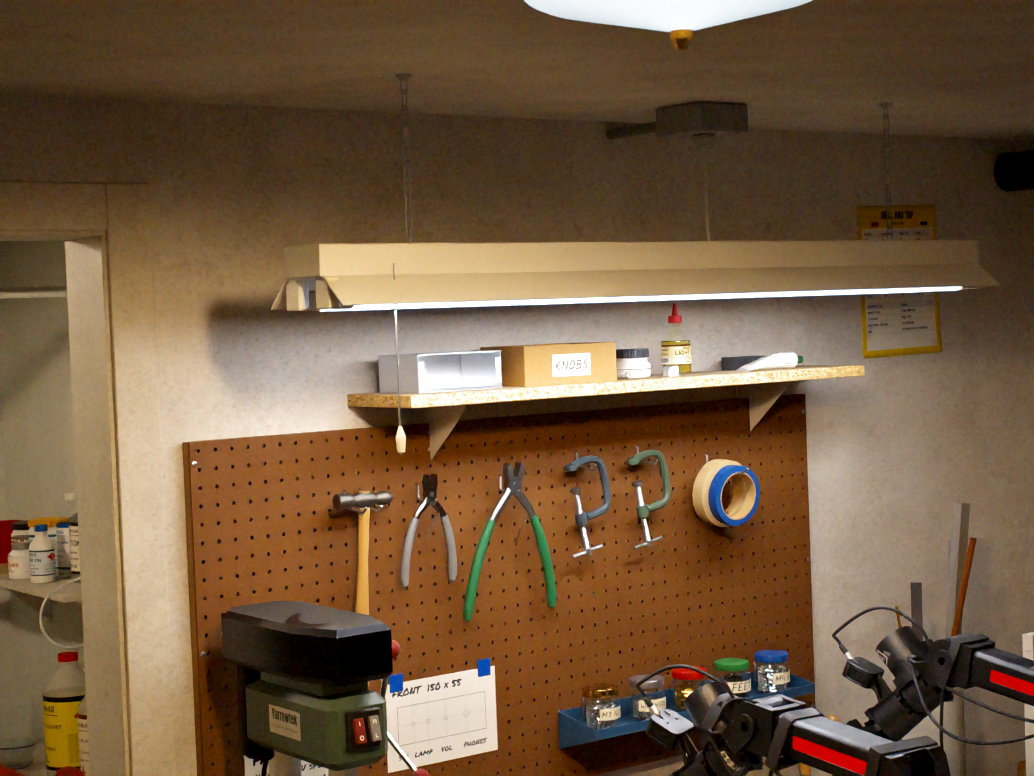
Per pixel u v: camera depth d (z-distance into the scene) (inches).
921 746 80.86
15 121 92.46
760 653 121.01
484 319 110.23
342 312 104.19
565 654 112.94
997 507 139.57
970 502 137.64
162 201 97.38
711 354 121.51
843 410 129.22
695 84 98.60
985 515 138.71
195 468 97.60
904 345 132.98
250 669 95.05
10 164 92.31
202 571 97.88
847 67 93.95
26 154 92.82
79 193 94.09
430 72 89.85
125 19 71.34
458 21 74.84
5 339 176.27
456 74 90.95
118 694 96.45
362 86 94.17
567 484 112.96
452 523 107.74
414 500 106.10
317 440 102.14
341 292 84.89
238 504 99.17
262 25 73.99
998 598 139.70
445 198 108.46
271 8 70.12
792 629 124.92
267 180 101.21
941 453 135.61
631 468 116.10
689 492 119.11
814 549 127.52
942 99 110.47
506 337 111.24
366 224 105.13
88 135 94.83
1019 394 141.10
